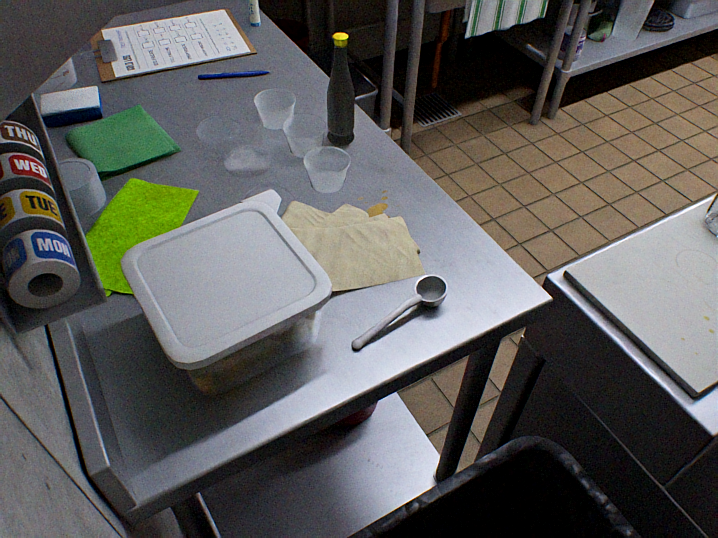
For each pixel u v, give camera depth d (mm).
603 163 2473
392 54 1972
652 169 2451
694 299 798
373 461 1316
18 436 384
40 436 430
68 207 568
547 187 2360
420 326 767
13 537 305
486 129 2627
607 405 826
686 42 3216
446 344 748
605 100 2805
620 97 2825
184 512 735
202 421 671
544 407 973
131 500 591
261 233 733
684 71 3003
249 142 1032
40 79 415
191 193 933
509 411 1083
